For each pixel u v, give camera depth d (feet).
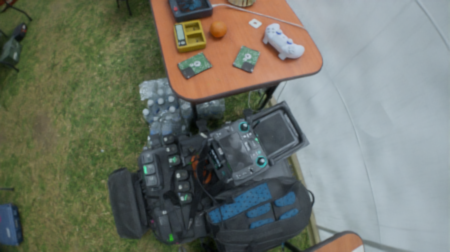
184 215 3.094
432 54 0.840
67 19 5.445
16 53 4.930
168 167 3.271
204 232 2.940
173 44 2.192
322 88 2.544
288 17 2.329
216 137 2.309
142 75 4.798
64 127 4.436
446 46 0.683
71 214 3.987
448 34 0.623
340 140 2.454
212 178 3.233
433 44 0.796
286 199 2.451
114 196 3.303
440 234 0.916
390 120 1.515
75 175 4.209
